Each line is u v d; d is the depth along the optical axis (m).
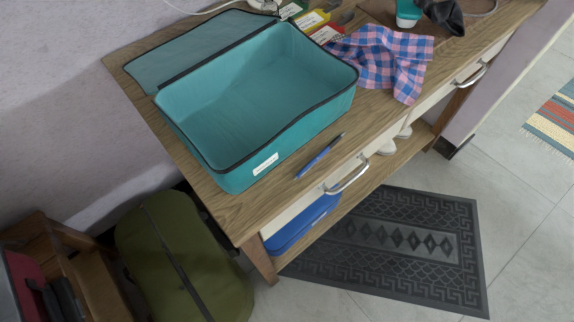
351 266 1.103
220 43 0.577
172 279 0.870
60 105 0.693
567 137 1.359
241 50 0.556
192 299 0.845
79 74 0.674
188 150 0.534
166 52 0.619
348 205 1.088
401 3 0.659
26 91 0.628
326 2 0.743
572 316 1.006
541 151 1.331
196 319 0.823
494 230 1.160
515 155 1.325
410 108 0.574
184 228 0.949
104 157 0.875
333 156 0.518
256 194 0.486
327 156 0.519
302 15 0.714
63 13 0.579
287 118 0.558
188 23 0.718
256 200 0.481
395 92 0.578
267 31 0.568
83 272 0.993
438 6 0.634
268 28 0.567
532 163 1.302
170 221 0.960
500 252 1.118
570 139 1.353
